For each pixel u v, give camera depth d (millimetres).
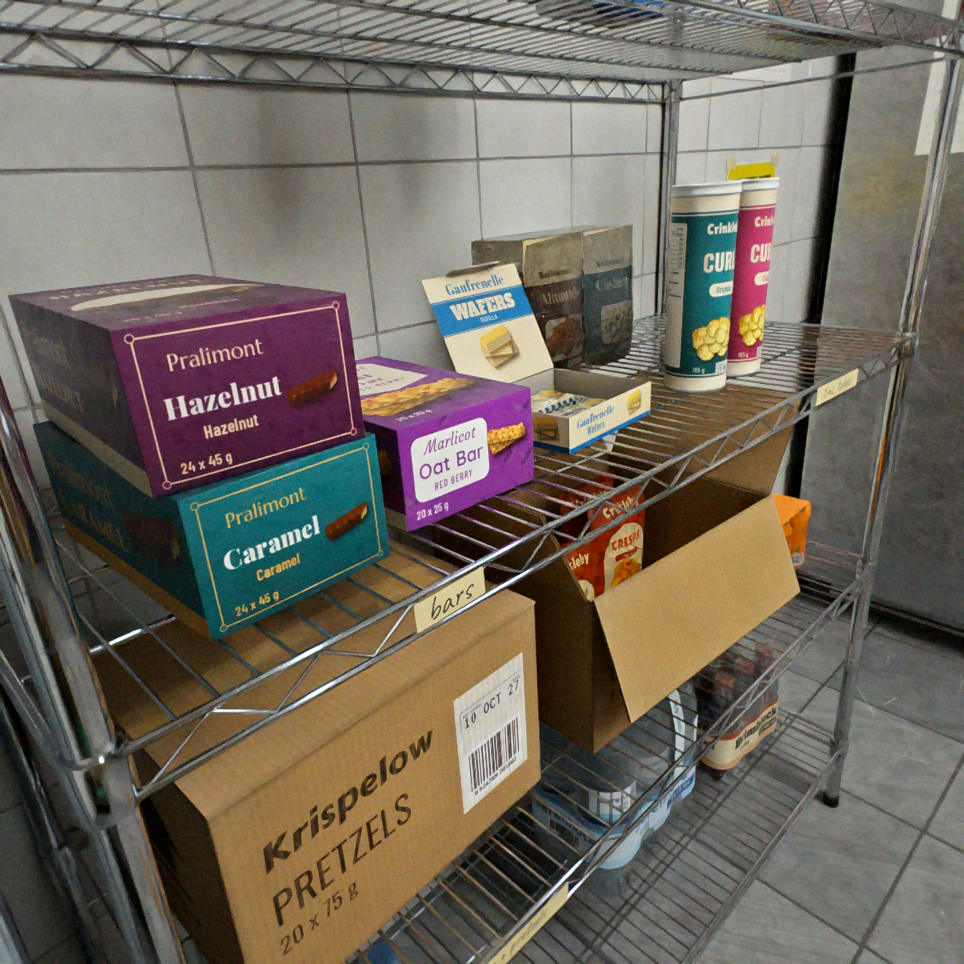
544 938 1231
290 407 441
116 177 694
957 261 1562
